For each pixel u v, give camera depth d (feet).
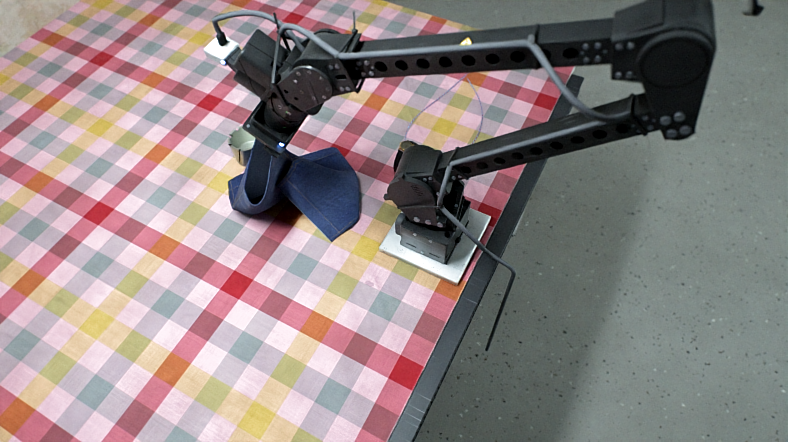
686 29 1.480
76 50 4.032
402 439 2.418
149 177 3.311
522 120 3.504
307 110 2.253
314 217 3.043
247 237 3.043
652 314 5.217
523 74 3.755
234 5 4.303
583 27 1.694
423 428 4.672
